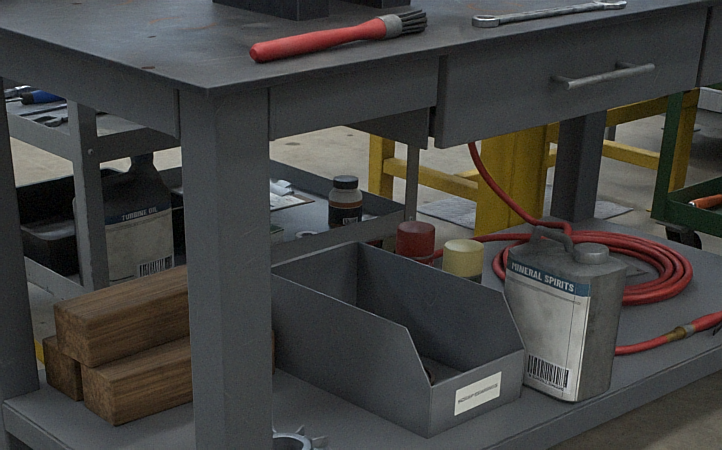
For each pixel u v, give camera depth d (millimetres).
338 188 2816
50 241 2514
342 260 2144
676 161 3356
